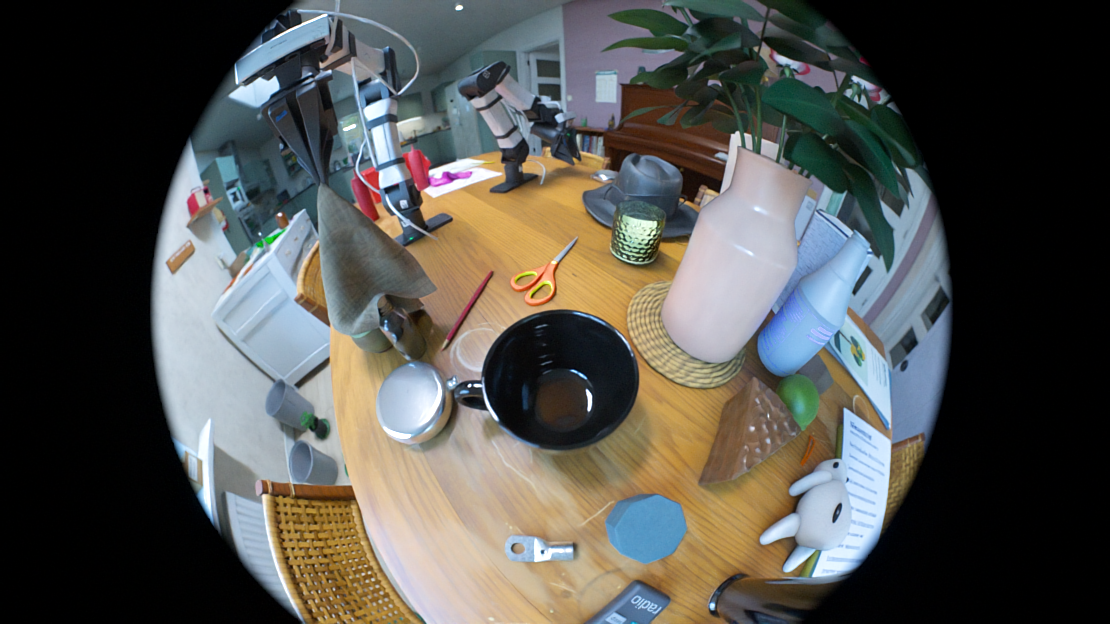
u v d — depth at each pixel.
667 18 0.061
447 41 2.031
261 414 0.547
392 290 0.256
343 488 0.214
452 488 0.177
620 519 0.124
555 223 0.509
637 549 0.104
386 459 0.189
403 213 0.460
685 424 0.211
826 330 0.144
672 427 0.211
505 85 0.469
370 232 0.208
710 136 1.328
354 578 0.098
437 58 2.736
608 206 0.530
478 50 2.649
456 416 0.231
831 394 0.182
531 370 0.245
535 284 0.370
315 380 1.017
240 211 1.000
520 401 0.227
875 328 0.760
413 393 0.220
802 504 0.089
